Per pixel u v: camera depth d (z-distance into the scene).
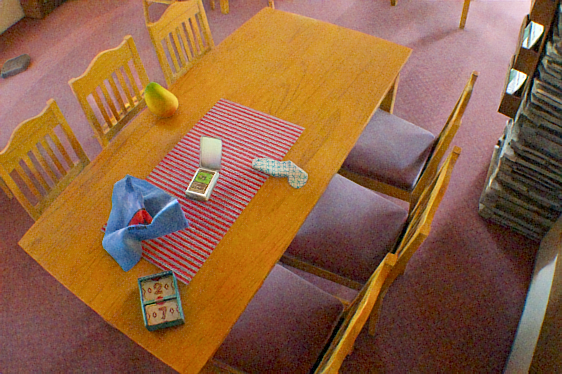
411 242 1.135
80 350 1.727
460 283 1.870
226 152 1.410
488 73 2.826
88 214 1.282
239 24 3.261
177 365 0.992
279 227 1.231
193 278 1.141
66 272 1.155
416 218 1.474
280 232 1.221
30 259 2.024
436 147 1.693
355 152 1.768
